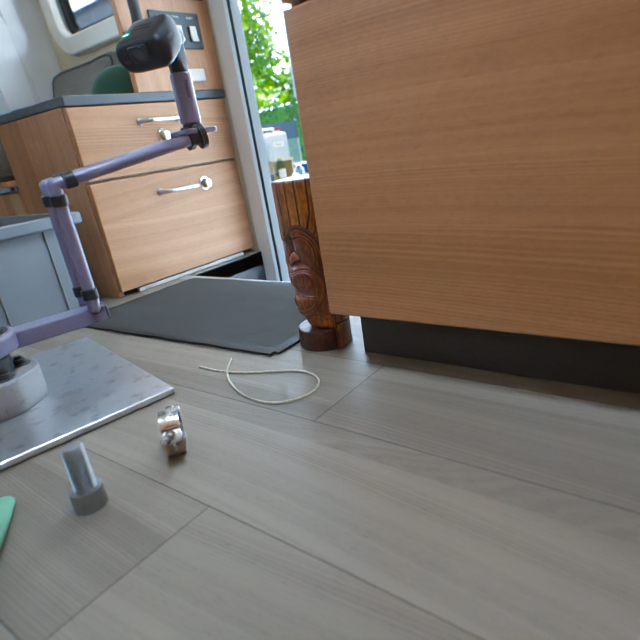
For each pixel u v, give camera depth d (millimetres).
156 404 688
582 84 429
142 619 370
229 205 1499
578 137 443
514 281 520
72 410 687
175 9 1311
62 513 499
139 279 1298
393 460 493
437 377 636
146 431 623
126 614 377
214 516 459
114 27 1591
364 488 462
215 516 459
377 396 613
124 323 1046
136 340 952
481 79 473
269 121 8370
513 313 533
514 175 485
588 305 487
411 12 489
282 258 1669
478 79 474
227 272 1489
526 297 519
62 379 797
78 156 1165
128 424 647
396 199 567
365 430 549
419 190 547
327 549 402
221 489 493
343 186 603
